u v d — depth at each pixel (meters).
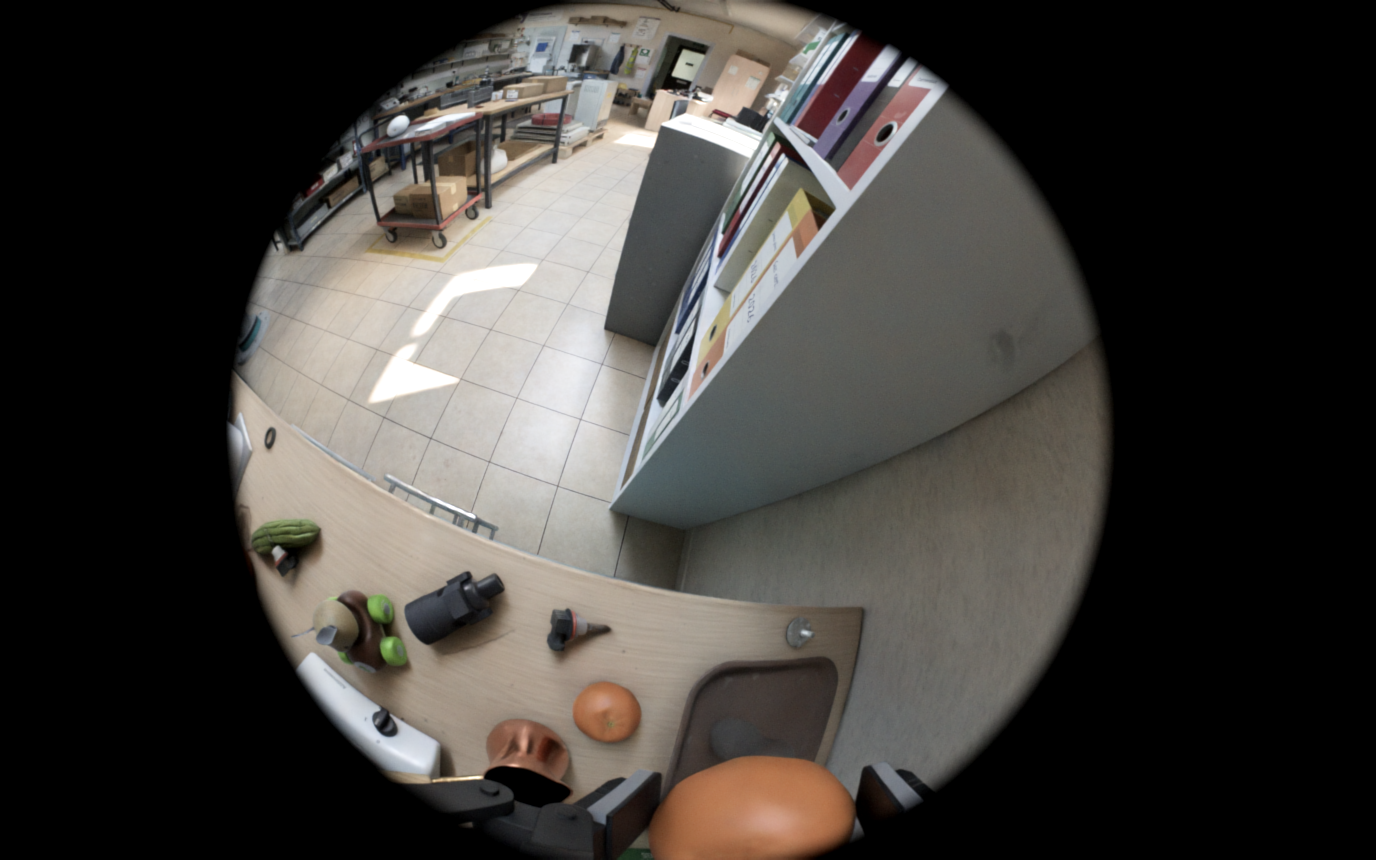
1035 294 0.107
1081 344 0.095
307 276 0.910
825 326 0.238
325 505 0.188
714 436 0.463
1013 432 0.211
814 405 0.342
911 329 0.207
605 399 1.350
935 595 0.258
